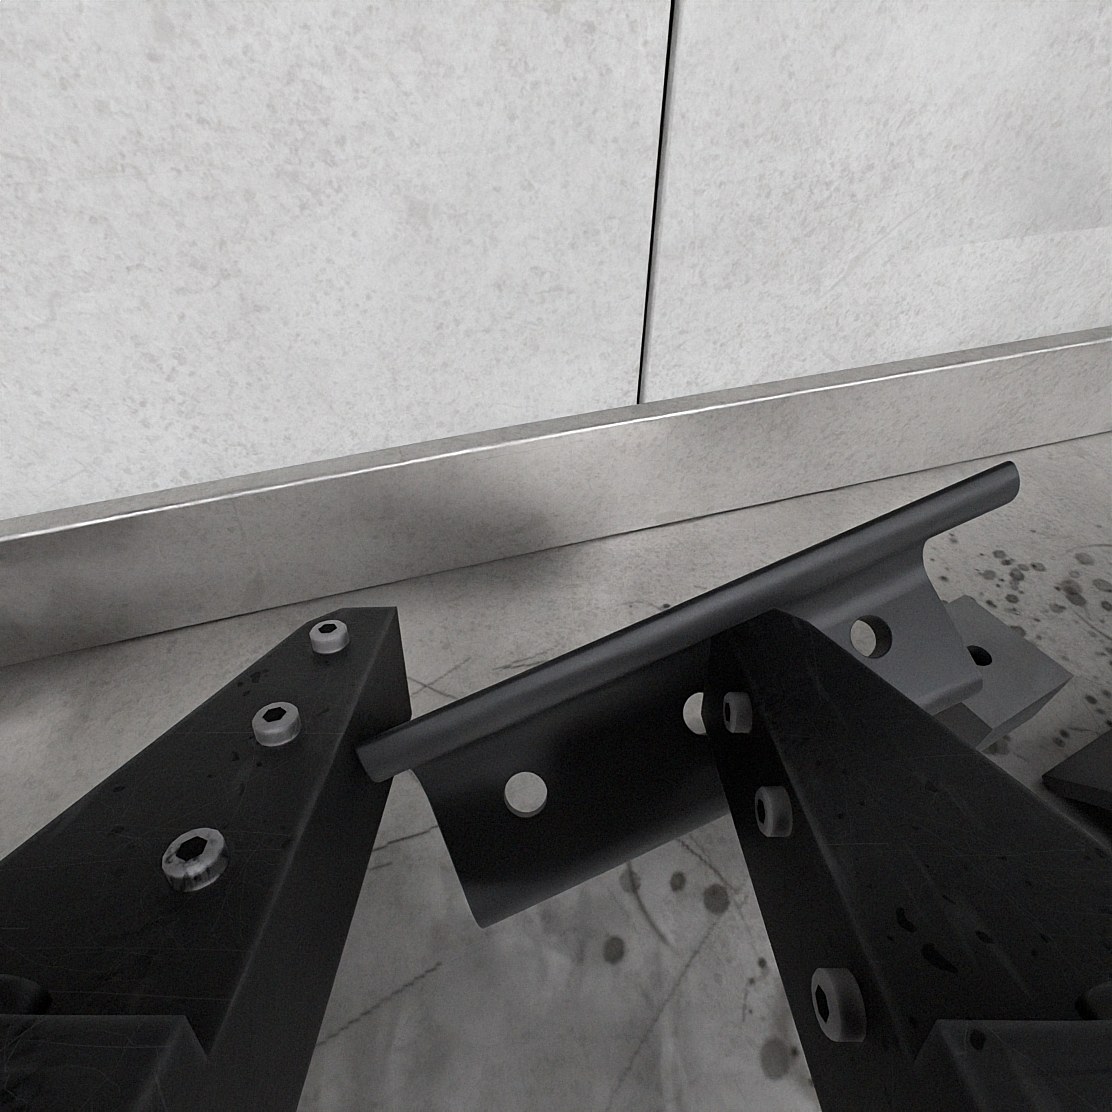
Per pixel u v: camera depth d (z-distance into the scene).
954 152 0.224
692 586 0.269
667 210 0.211
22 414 0.199
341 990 0.168
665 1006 0.164
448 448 0.237
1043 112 0.222
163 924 0.060
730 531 0.292
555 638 0.251
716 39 0.181
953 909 0.061
